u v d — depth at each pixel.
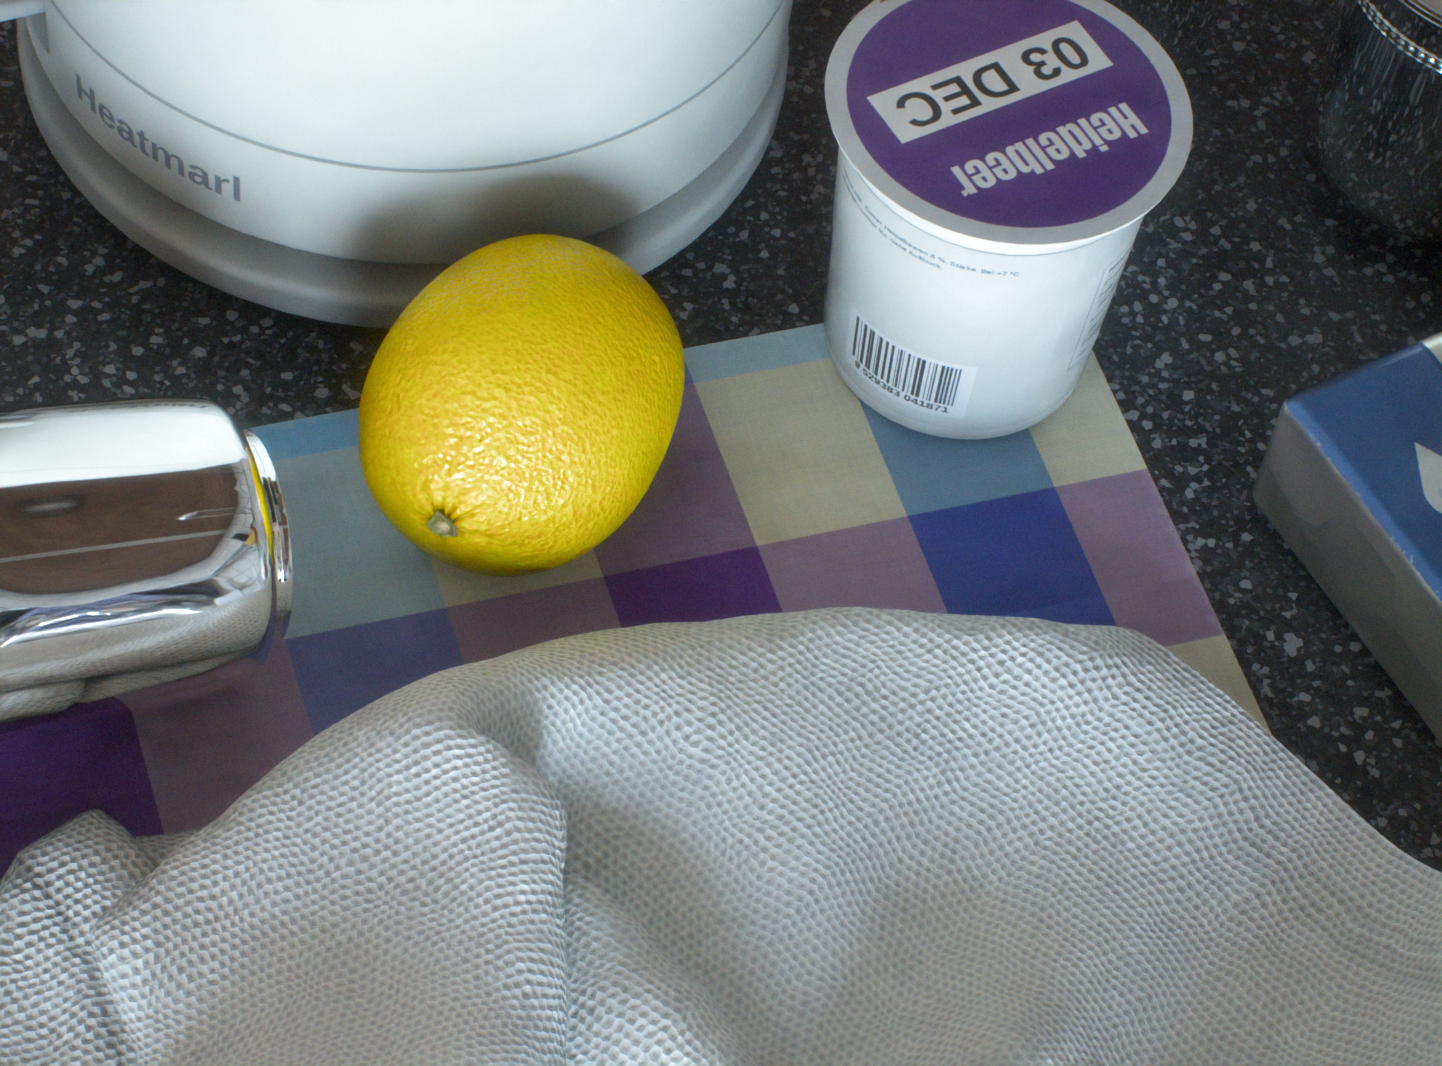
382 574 0.729
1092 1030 0.674
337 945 0.646
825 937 0.680
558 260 0.708
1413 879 0.701
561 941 0.641
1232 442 0.771
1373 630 0.735
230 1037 0.641
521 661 0.682
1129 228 0.720
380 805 0.656
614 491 0.700
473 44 0.700
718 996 0.673
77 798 0.692
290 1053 0.632
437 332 0.694
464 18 0.695
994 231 0.700
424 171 0.724
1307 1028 0.684
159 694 0.677
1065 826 0.703
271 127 0.719
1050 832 0.702
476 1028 0.623
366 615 0.723
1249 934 0.697
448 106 0.712
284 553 0.680
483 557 0.698
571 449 0.690
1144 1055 0.679
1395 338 0.792
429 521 0.691
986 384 0.744
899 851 0.693
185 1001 0.646
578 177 0.738
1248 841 0.707
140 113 0.735
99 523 0.658
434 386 0.688
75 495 0.658
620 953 0.649
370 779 0.658
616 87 0.723
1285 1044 0.682
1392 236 0.809
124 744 0.700
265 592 0.673
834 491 0.752
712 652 0.700
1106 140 0.717
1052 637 0.715
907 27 0.729
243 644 0.676
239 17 0.701
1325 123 0.799
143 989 0.647
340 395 0.755
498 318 0.693
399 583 0.728
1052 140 0.715
